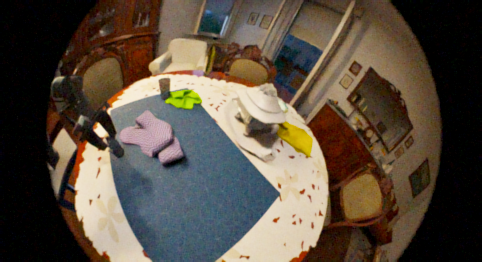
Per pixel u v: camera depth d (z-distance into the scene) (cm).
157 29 124.5
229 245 21.4
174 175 28.9
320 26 127.1
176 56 158.9
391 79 67.2
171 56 152.5
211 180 32.5
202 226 22.8
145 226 16.1
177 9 114.7
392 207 71.4
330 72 150.9
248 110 38.1
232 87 77.2
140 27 81.6
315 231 29.1
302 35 161.4
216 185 32.0
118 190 17.5
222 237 22.4
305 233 28.4
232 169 37.6
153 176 25.8
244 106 40.8
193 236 20.1
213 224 24.2
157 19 98.1
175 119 41.9
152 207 20.4
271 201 34.2
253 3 166.8
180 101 49.5
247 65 97.1
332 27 112.4
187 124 42.7
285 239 25.9
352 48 101.4
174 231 19.0
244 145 44.4
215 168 35.6
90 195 9.7
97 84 29.9
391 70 60.3
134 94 41.0
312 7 110.4
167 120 40.1
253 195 33.8
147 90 46.2
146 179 24.2
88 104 10.1
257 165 42.3
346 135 133.0
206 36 208.4
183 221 21.8
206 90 63.5
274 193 36.6
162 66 130.9
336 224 57.1
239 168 38.7
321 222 32.2
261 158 45.2
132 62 113.4
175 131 38.5
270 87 39.4
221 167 36.6
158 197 22.9
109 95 44.3
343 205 63.9
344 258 60.9
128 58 101.4
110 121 17.9
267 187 37.4
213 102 58.0
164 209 21.7
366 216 38.9
